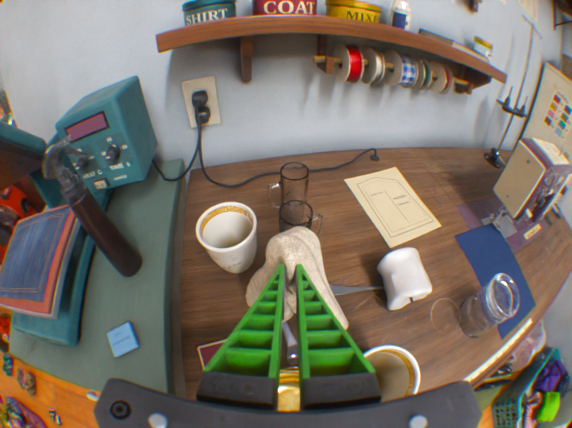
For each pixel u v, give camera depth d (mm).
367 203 478
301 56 420
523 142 268
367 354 209
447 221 445
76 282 269
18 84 210
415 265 301
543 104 445
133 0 235
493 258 372
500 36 328
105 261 340
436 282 355
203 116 446
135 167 313
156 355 249
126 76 358
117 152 277
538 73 392
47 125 344
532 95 490
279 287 145
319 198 488
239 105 483
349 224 444
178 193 471
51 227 261
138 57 337
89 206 225
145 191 453
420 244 409
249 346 102
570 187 496
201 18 247
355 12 262
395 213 460
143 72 366
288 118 531
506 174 324
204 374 72
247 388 66
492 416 495
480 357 247
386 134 609
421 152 615
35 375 560
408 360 204
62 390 593
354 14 266
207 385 66
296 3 244
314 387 67
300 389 81
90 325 259
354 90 497
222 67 408
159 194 446
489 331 274
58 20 171
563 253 339
